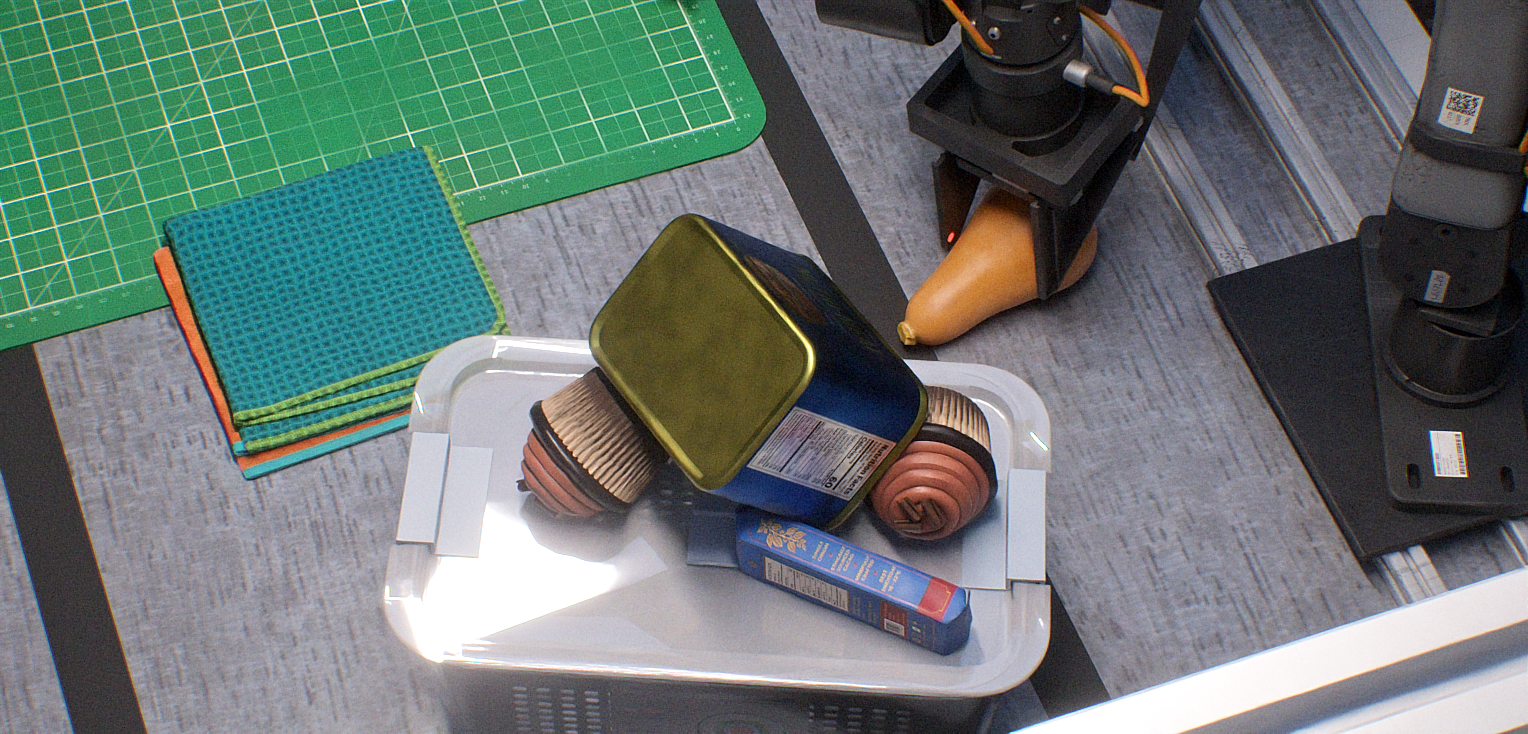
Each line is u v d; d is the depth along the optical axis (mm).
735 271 1327
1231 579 1556
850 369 1310
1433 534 1543
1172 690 696
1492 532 1575
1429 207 1466
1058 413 1614
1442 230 1482
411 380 1601
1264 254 1680
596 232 1680
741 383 1312
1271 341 1612
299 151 1706
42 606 1533
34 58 1743
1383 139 1730
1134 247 1681
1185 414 1615
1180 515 1578
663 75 1744
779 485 1324
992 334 1644
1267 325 1618
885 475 1361
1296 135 1706
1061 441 1604
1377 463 1567
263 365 1602
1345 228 1666
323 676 1512
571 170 1702
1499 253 1478
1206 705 694
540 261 1667
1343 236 1662
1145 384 1626
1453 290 1511
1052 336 1644
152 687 1507
